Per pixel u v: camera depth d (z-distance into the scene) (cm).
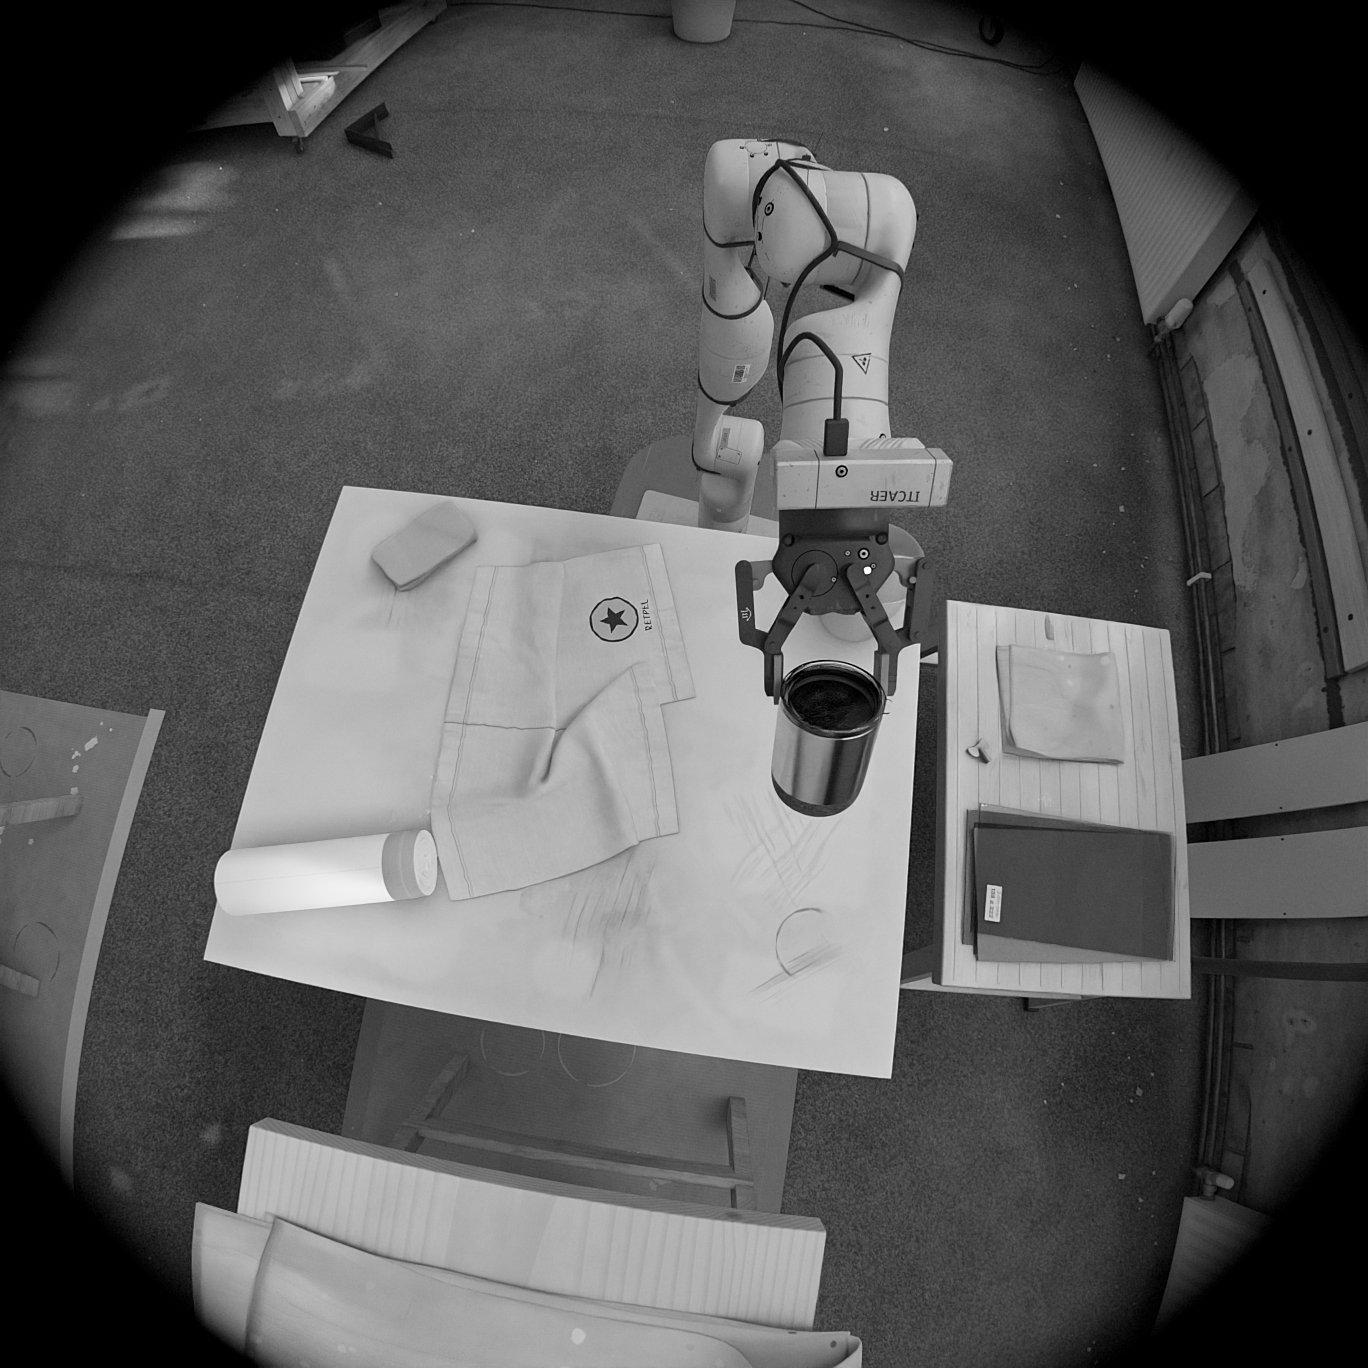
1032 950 92.6
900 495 34.2
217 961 68.4
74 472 171.2
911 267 193.2
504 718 76.0
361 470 170.7
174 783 147.8
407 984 68.4
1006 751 101.1
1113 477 173.9
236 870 64.8
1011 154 212.0
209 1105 129.3
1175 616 162.9
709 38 225.5
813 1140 130.6
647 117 212.2
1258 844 122.5
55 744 149.6
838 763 46.3
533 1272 60.2
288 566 163.0
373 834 72.5
